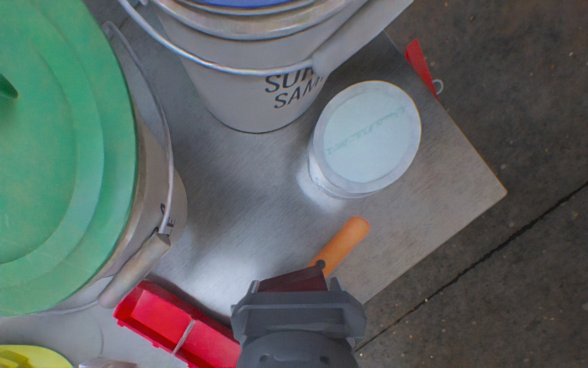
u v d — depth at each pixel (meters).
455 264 1.182
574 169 1.075
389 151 0.325
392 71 0.350
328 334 0.181
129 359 0.464
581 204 1.095
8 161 0.182
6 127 0.178
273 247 0.406
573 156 1.067
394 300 1.236
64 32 0.163
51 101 0.173
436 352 1.263
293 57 0.221
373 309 1.252
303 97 0.307
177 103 0.380
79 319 0.459
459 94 1.062
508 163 1.092
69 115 0.173
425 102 0.353
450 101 1.070
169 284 0.432
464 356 1.255
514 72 1.033
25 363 0.449
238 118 0.336
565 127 1.051
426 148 0.363
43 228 0.189
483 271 1.177
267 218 0.399
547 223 1.119
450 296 1.210
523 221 1.126
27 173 0.182
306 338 0.154
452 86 1.060
